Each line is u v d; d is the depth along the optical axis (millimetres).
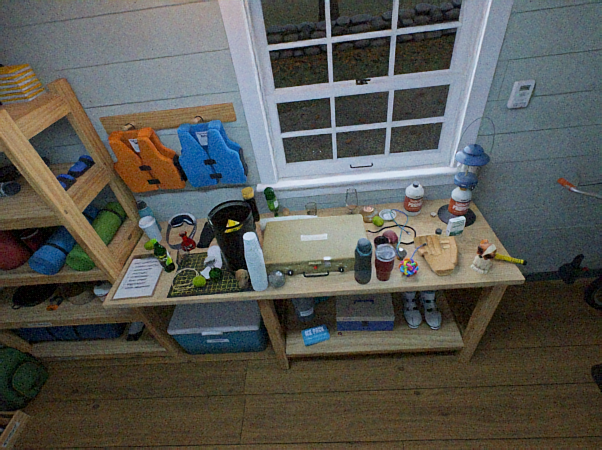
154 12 1310
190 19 1325
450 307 2156
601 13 1297
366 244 1330
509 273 1440
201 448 1824
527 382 1894
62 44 1392
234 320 2044
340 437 1788
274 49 1476
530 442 1675
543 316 2198
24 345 2304
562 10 1292
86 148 1606
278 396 1993
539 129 1631
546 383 1879
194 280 1550
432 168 1788
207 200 1956
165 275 1674
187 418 1954
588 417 1729
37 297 2110
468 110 1550
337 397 1949
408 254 1595
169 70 1458
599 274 2361
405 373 2012
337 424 1839
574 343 2036
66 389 2183
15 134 1203
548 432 1699
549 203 1946
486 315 1670
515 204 1954
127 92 1526
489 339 2118
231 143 1633
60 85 1432
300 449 1766
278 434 1834
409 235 1696
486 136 1659
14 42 1388
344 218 1705
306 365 2123
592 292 1976
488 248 1357
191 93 1527
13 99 1394
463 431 1745
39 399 2151
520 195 1908
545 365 1955
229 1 1267
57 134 1675
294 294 1497
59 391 2178
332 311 2184
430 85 1537
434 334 1976
